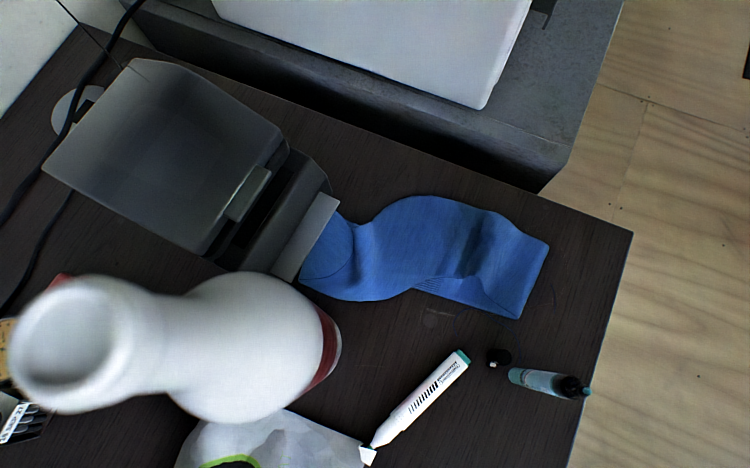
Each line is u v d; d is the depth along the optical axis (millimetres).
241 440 299
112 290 102
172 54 596
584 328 366
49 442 349
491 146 467
